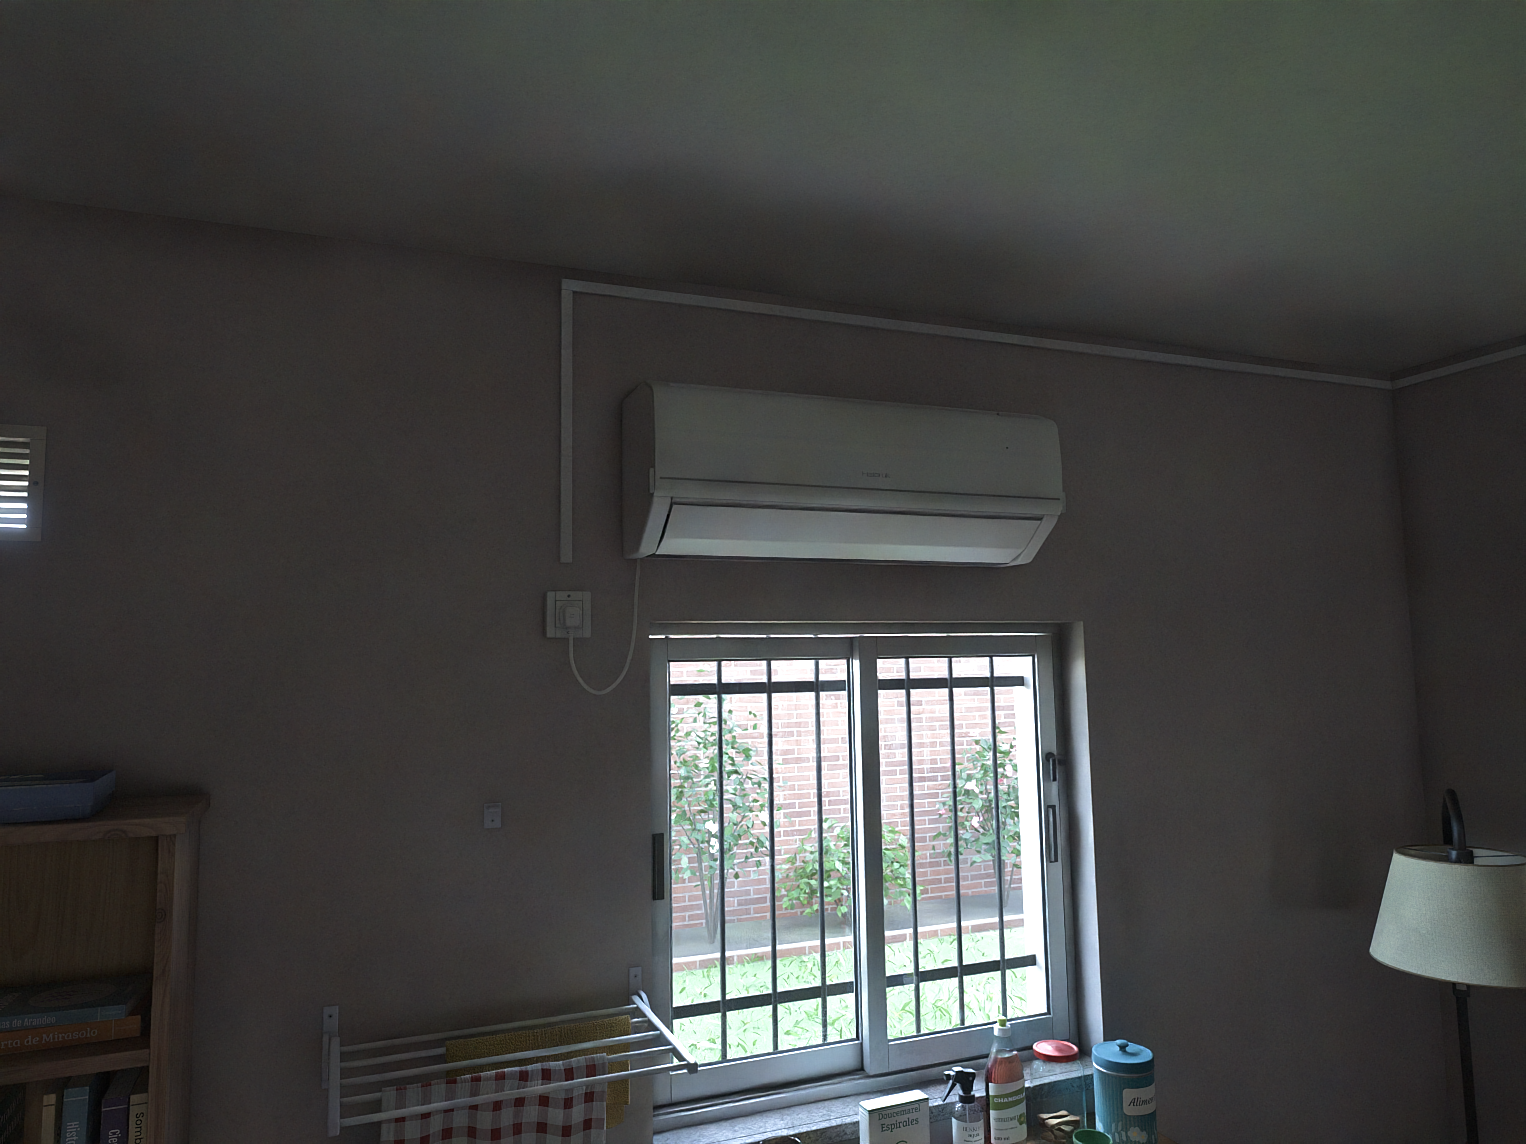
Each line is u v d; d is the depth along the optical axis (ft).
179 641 5.095
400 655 5.472
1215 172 4.979
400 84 4.116
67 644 4.919
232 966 5.042
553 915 5.634
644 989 5.779
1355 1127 7.631
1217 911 7.348
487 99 4.235
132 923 4.850
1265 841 7.579
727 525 5.693
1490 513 7.806
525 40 3.842
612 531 5.969
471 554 5.660
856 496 5.829
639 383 6.119
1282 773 7.705
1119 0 3.666
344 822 5.292
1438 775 8.132
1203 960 7.259
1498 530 7.749
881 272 6.184
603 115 4.373
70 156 4.643
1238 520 7.790
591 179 4.944
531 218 5.361
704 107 4.323
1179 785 7.332
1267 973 7.463
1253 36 3.892
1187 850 7.302
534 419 5.864
